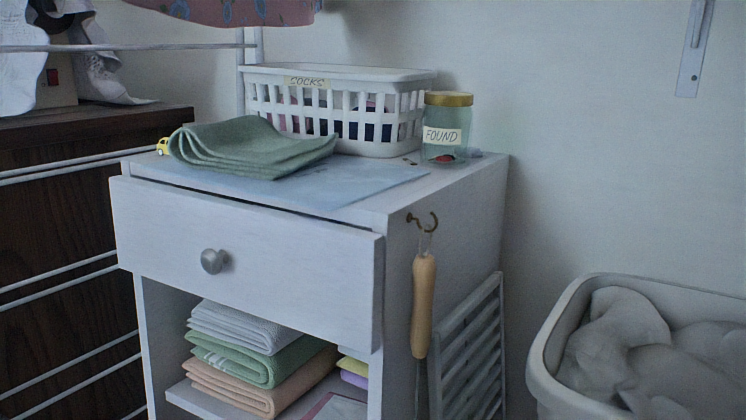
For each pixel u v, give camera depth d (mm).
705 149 742
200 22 655
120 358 1050
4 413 884
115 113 954
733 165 730
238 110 1074
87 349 988
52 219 894
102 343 1011
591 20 774
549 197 863
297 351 841
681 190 768
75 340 965
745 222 738
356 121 800
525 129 857
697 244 774
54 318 926
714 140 734
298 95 832
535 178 867
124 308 1038
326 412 804
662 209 786
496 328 908
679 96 738
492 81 865
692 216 769
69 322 950
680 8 718
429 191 650
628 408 541
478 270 832
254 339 807
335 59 1000
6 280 850
